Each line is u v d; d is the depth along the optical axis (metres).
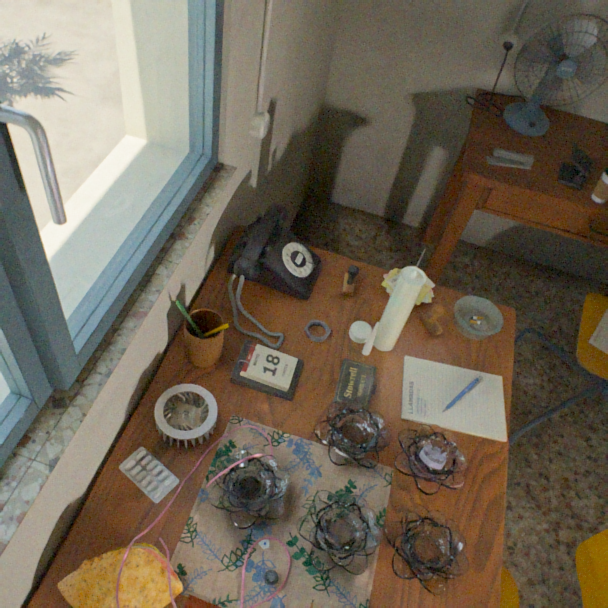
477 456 1.114
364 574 0.949
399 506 1.031
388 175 2.494
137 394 1.102
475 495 1.063
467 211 1.886
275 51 1.302
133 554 0.862
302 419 1.116
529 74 2.013
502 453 1.125
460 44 2.006
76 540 0.926
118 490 0.985
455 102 2.165
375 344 1.244
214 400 1.069
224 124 1.108
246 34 1.055
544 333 2.344
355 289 1.347
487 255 2.596
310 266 1.318
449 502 1.048
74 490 0.931
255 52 1.149
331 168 2.554
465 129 2.234
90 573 0.851
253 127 1.296
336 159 2.511
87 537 0.931
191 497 0.993
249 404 1.121
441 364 1.232
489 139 1.879
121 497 0.978
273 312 1.273
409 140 2.339
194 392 1.077
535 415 2.088
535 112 1.929
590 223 1.794
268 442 1.075
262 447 1.067
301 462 1.058
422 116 2.246
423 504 1.039
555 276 2.566
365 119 2.327
